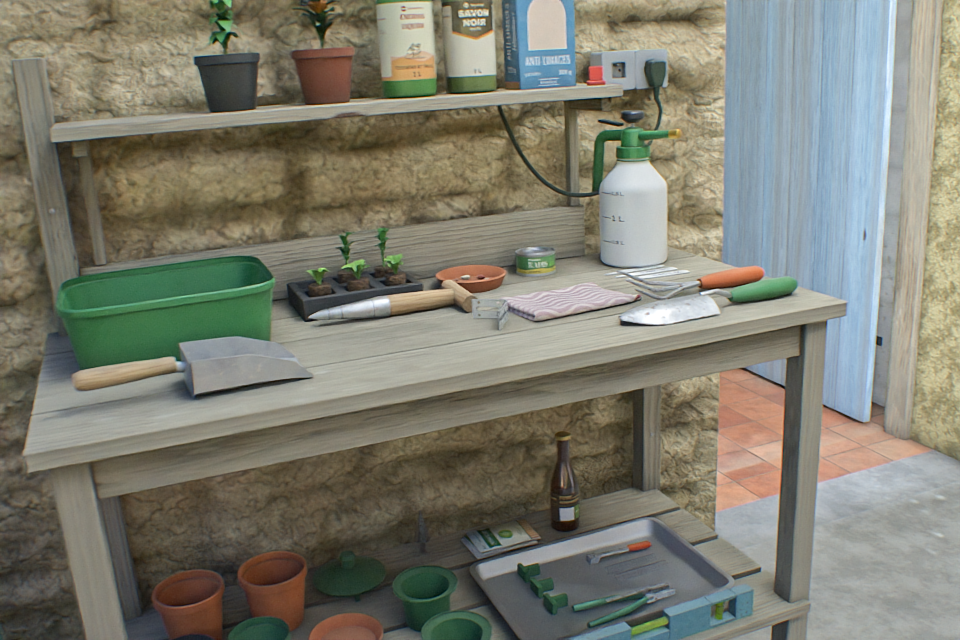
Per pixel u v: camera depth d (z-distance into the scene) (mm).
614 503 1910
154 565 1665
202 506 1680
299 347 1311
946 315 2552
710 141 1893
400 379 1158
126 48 1444
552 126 1751
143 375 1116
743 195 3242
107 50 1439
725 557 1683
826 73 2769
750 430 2880
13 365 1485
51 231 1389
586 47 1732
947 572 2053
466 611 1441
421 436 1793
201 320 1247
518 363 1195
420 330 1360
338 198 1636
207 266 1458
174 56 1474
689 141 1884
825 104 2795
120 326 1208
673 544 1712
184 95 1486
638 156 1633
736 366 1371
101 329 1201
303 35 1542
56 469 1021
